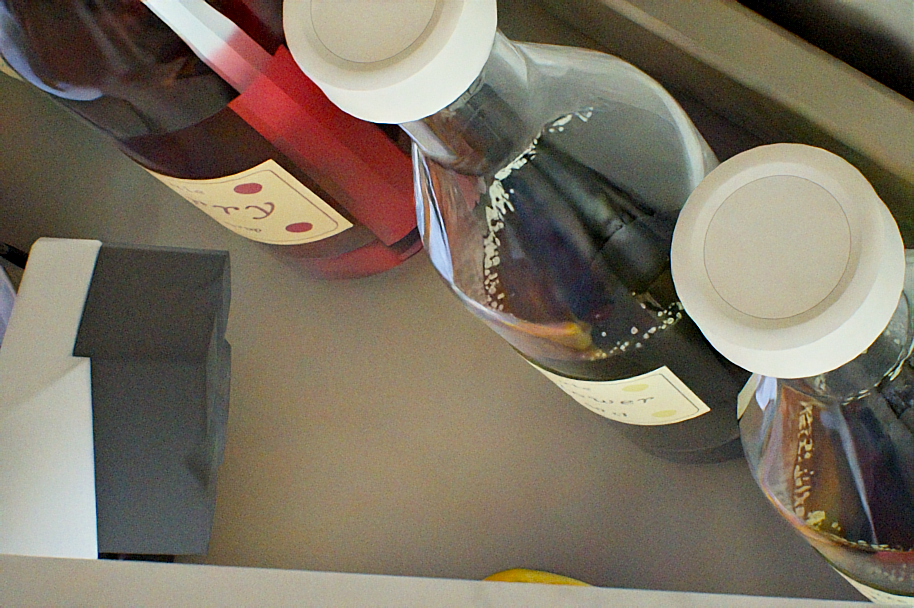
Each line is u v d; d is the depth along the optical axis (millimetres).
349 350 706
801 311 398
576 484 672
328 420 703
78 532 177
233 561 701
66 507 174
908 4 589
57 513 173
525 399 684
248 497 704
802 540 647
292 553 695
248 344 718
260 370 714
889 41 634
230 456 710
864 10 621
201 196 631
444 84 441
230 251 728
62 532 175
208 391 174
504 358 689
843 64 615
